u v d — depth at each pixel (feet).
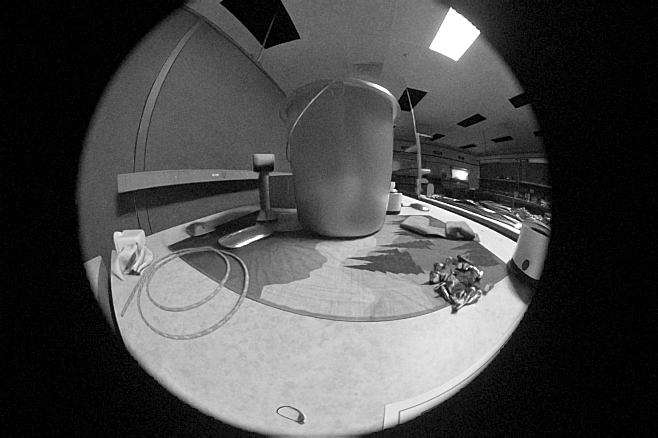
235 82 1.502
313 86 0.586
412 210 1.434
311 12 1.576
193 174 1.070
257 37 2.641
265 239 0.766
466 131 7.852
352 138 0.624
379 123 0.623
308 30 2.651
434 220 0.982
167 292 0.223
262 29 2.217
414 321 0.205
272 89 2.645
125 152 0.318
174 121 0.801
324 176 0.708
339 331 0.234
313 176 0.740
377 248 0.644
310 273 0.482
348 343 0.195
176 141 0.908
